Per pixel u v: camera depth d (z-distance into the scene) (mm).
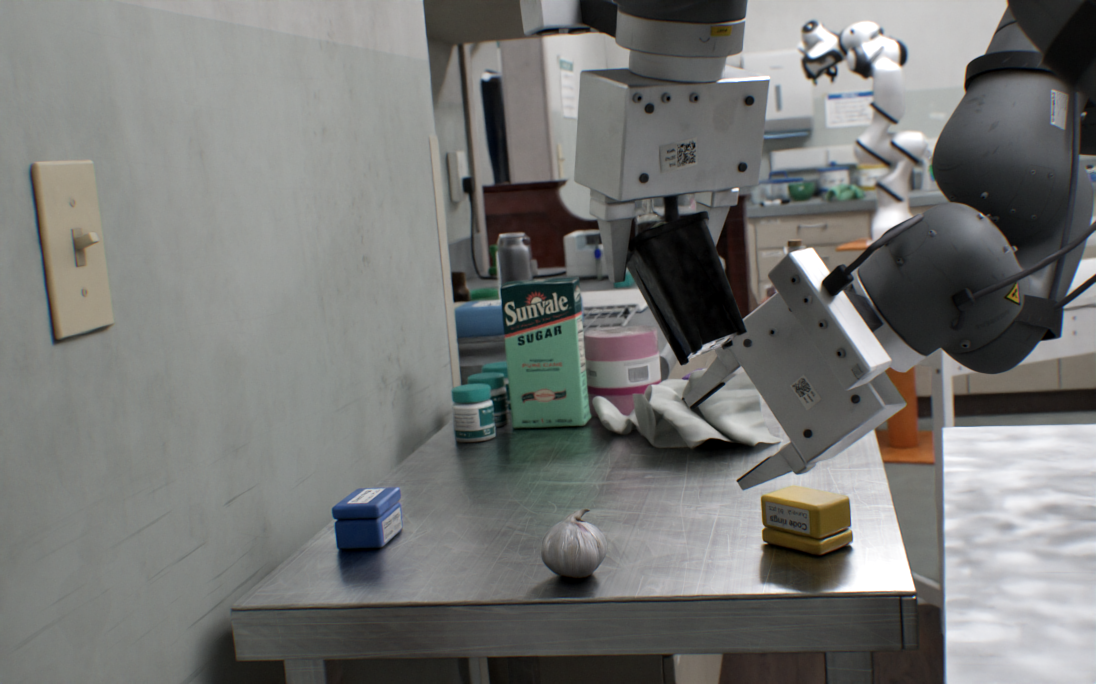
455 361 1795
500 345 2006
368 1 1513
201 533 1032
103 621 884
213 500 1055
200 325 1050
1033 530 1034
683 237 815
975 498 1133
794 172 5743
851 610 939
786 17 5646
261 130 1190
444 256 1769
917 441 4807
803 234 5211
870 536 1061
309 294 1284
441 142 3024
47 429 832
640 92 761
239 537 1099
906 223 805
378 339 1483
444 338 1752
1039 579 925
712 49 763
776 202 5258
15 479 796
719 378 955
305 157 1293
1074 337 3087
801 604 944
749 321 923
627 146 768
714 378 958
